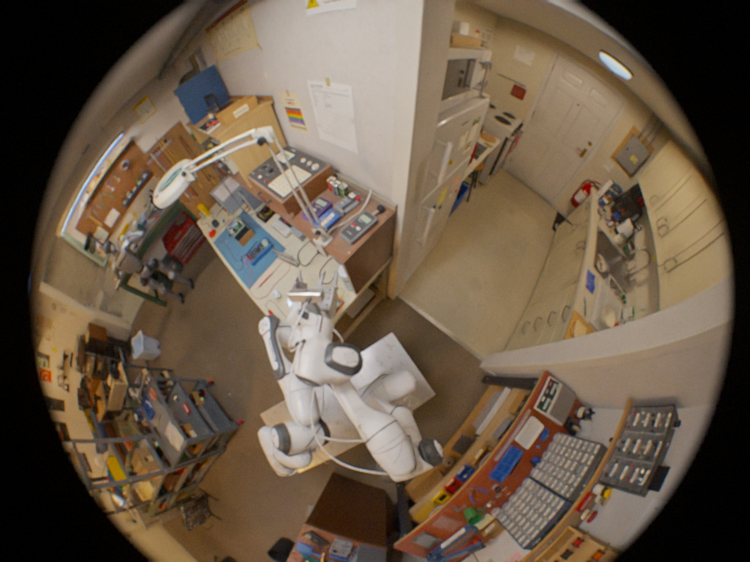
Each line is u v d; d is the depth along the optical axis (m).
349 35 0.263
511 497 0.685
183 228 1.803
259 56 0.397
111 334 1.437
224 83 0.629
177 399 1.153
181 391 1.207
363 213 0.780
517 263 2.042
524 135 1.831
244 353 1.791
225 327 1.867
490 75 1.416
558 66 0.768
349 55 0.327
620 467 0.280
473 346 1.799
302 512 1.291
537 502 0.530
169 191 0.431
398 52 0.270
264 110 0.636
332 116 0.581
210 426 1.256
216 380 1.696
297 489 1.385
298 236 1.163
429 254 2.071
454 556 0.479
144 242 1.288
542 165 1.977
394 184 0.706
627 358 0.399
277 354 0.667
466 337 1.825
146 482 0.506
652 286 0.704
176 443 0.819
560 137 1.485
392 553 0.956
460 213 2.229
